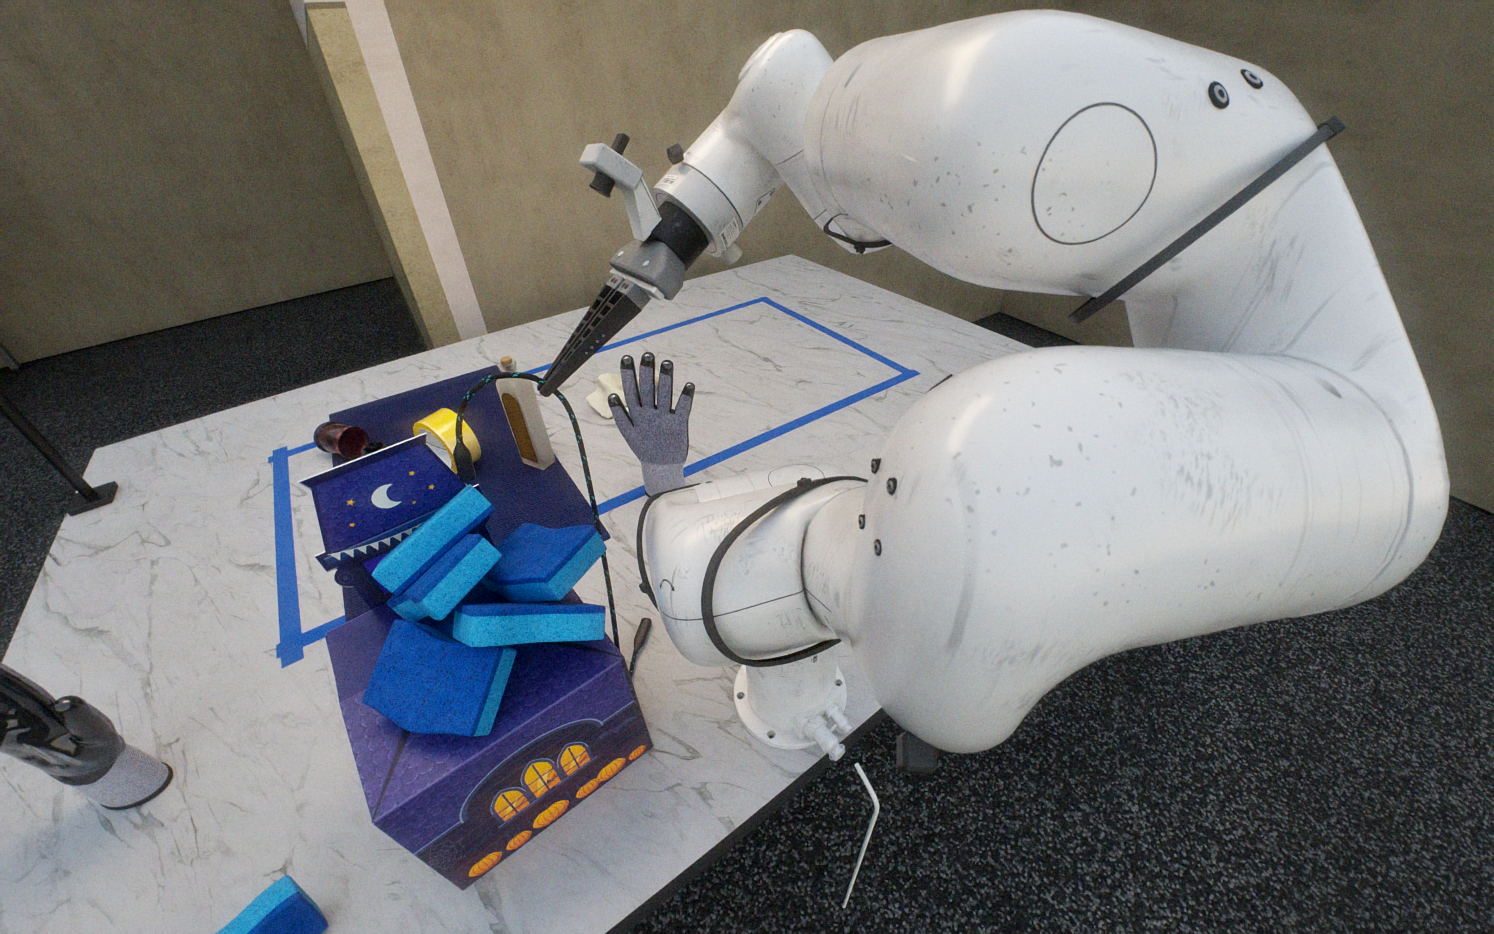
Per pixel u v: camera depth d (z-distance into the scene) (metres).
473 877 0.454
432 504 0.480
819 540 0.269
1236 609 0.124
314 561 0.760
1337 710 1.266
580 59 1.370
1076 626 0.109
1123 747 1.222
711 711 0.587
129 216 2.924
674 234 0.420
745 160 0.413
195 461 0.955
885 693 0.147
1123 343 2.702
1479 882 0.965
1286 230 0.159
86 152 2.701
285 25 2.933
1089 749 1.222
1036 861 1.048
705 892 1.019
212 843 0.473
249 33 2.861
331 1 1.047
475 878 0.456
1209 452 0.112
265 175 3.208
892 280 2.521
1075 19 0.141
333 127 3.293
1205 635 1.454
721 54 1.571
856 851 1.073
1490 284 1.621
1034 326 3.090
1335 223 0.152
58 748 0.428
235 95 2.953
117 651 0.635
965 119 0.144
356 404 1.108
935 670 0.121
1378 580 0.136
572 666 0.446
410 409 1.083
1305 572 0.124
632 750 0.532
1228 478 0.111
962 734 0.132
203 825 0.485
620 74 1.443
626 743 0.519
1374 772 1.145
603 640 0.466
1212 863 1.027
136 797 0.491
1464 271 1.660
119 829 0.478
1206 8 1.947
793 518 0.288
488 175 1.381
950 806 1.136
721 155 0.409
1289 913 0.953
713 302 1.514
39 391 2.661
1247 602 0.123
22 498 1.956
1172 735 1.239
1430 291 1.745
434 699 0.385
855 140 0.201
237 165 3.107
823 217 0.408
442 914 0.438
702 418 1.047
